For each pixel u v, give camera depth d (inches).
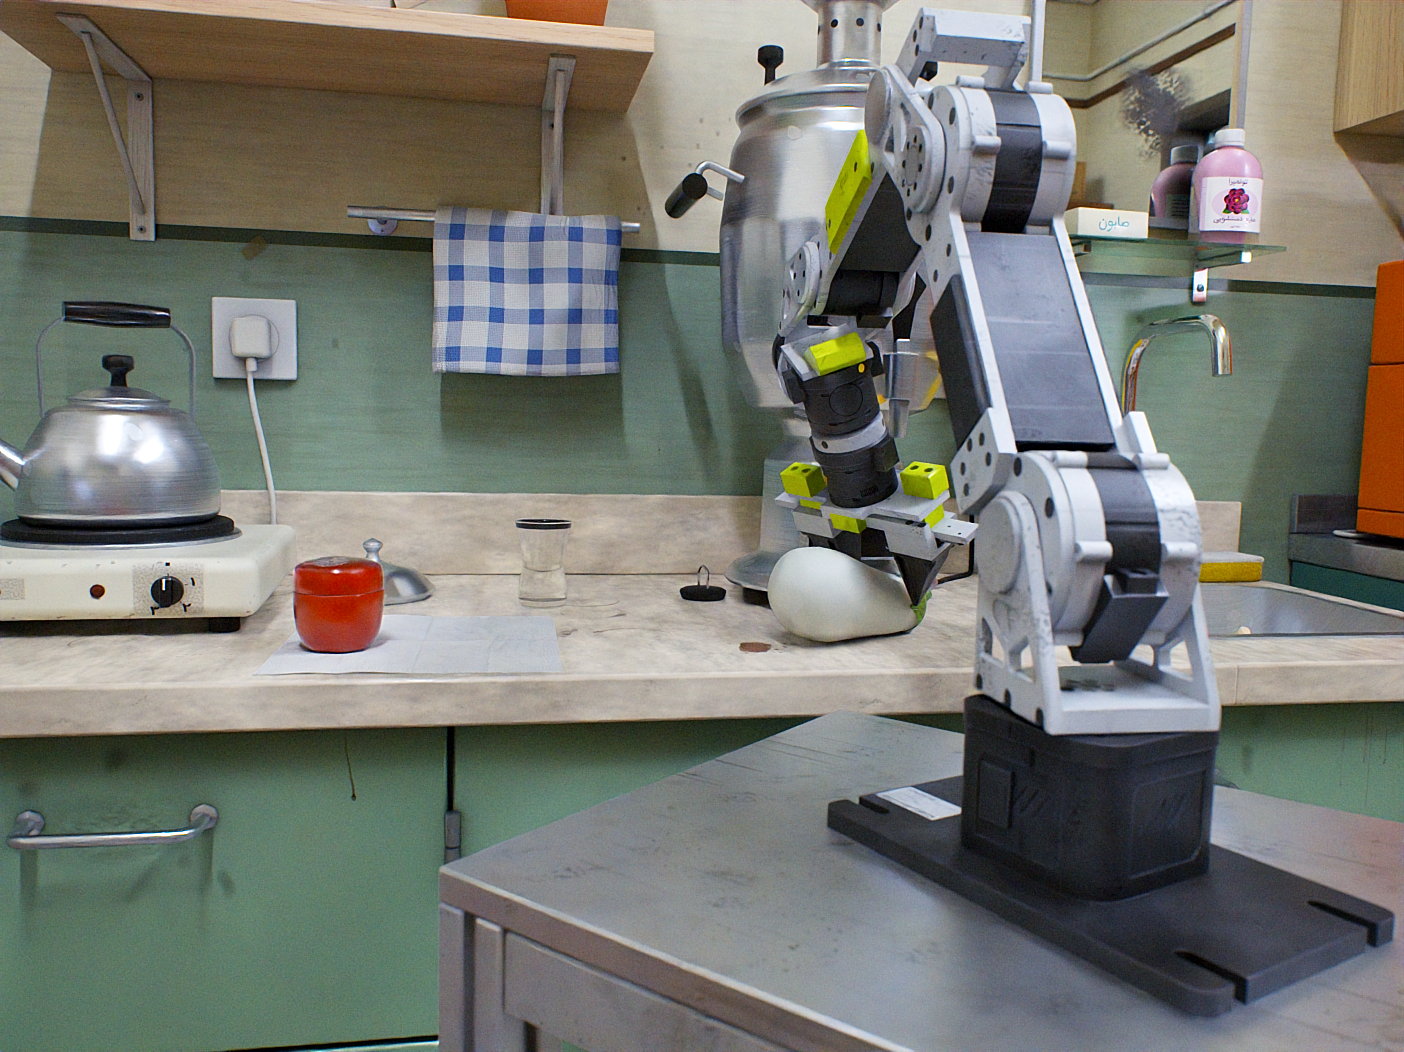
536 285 46.05
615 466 50.17
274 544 39.45
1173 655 35.57
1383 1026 14.99
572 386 49.48
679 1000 16.32
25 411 45.57
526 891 18.49
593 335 46.77
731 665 32.60
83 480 36.06
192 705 29.11
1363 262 56.02
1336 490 57.00
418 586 41.83
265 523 46.94
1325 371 56.22
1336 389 56.44
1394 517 50.98
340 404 47.77
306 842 30.99
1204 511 54.88
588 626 37.88
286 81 45.08
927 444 52.76
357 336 47.63
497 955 18.61
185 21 38.20
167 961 30.62
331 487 48.03
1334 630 46.06
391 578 41.25
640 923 17.45
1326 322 55.97
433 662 31.88
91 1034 30.44
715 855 20.19
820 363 32.13
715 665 32.55
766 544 43.75
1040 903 17.61
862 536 41.56
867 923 17.64
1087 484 18.39
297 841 30.94
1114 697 18.65
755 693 31.87
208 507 38.90
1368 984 16.11
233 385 46.92
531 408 49.25
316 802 30.94
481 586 45.69
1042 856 18.33
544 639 35.27
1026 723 18.52
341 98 46.60
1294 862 20.54
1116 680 19.88
